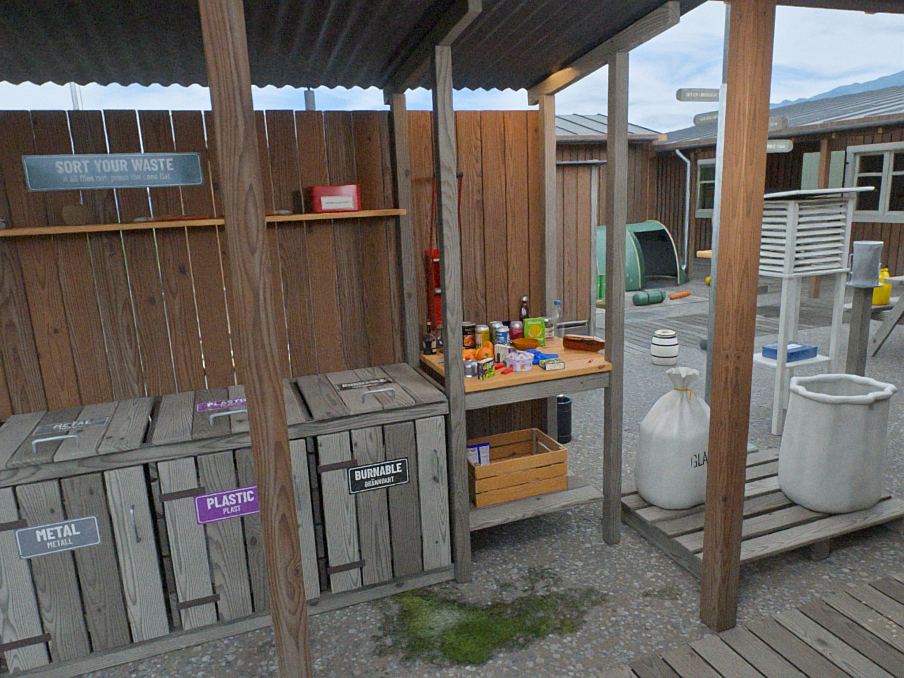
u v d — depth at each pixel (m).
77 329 2.525
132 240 2.530
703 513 2.874
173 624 2.315
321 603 2.474
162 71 2.423
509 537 2.972
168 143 2.508
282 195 2.693
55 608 2.114
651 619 2.368
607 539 2.876
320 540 2.443
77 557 2.107
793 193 3.603
